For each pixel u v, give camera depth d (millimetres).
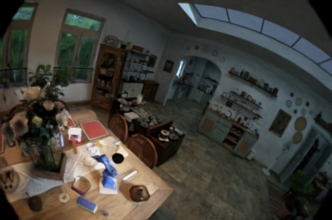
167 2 2030
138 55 4121
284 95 2769
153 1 2121
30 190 426
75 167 828
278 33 1623
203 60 7671
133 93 4426
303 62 1598
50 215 394
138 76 4675
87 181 778
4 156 427
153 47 4463
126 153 1244
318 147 2722
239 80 3566
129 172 1042
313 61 1396
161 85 5292
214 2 1475
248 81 3311
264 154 3329
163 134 2195
